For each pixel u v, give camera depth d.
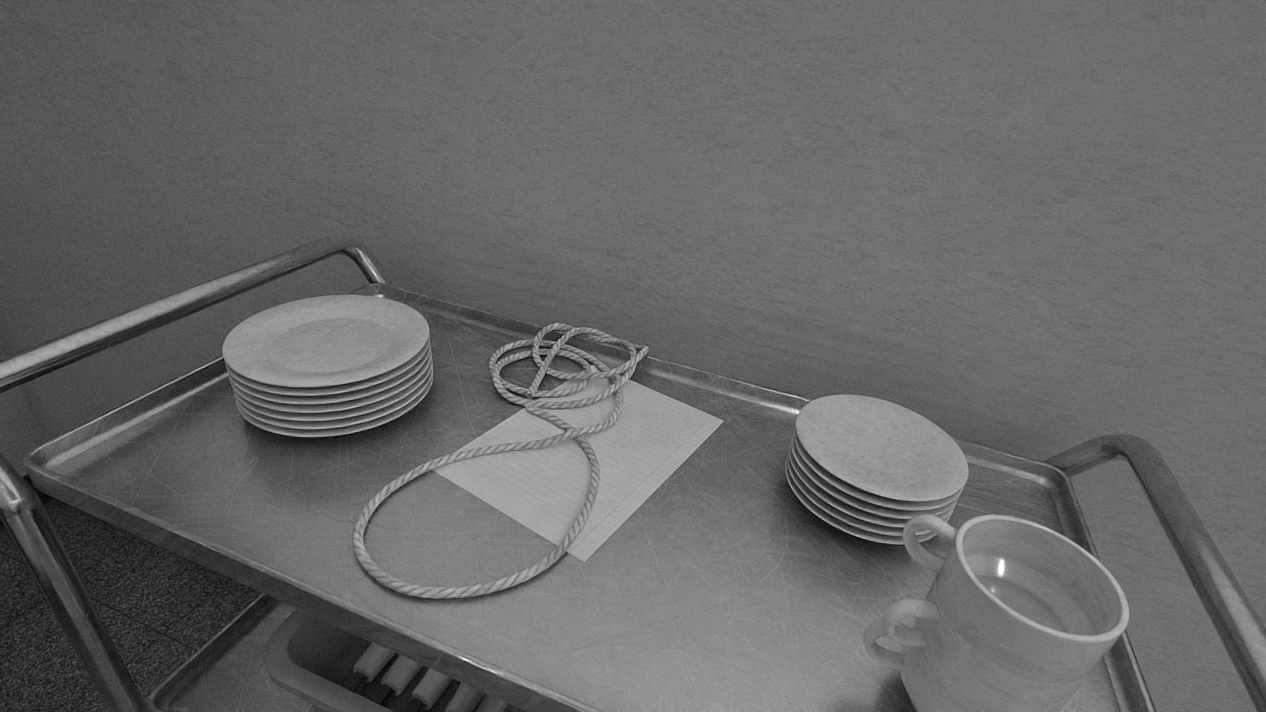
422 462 0.548
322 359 0.565
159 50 0.866
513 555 0.470
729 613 0.445
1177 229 0.559
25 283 1.250
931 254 0.641
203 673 0.689
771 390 0.679
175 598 1.377
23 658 1.226
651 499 0.538
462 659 0.375
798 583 0.475
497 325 0.768
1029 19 0.529
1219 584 0.416
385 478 0.526
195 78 0.866
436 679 0.681
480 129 0.752
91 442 0.523
